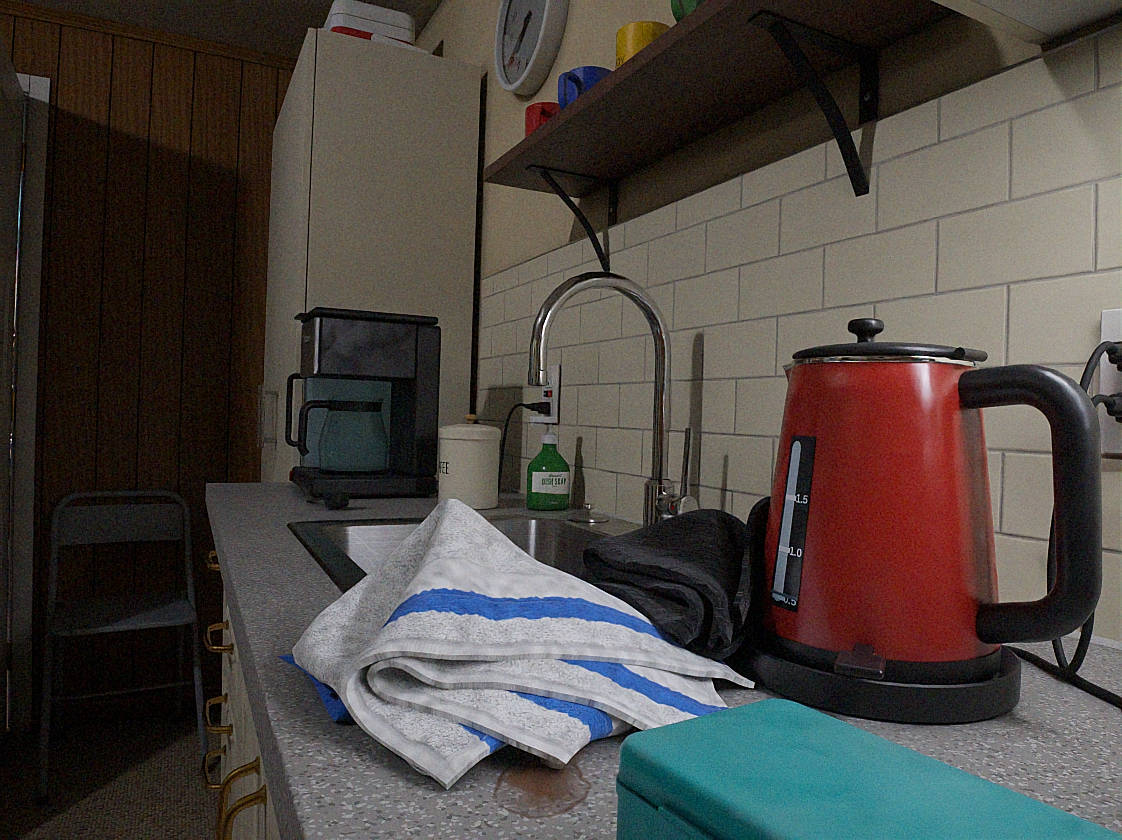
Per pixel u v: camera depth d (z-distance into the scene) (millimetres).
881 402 456
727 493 1019
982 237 697
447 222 1868
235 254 2659
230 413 2661
